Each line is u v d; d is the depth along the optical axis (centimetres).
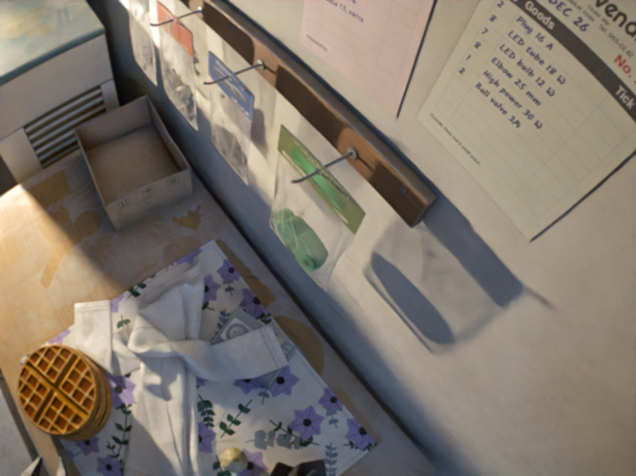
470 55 28.9
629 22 17.6
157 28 76.5
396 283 55.2
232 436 71.2
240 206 89.1
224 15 50.3
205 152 89.8
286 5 42.6
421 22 30.6
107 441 65.8
